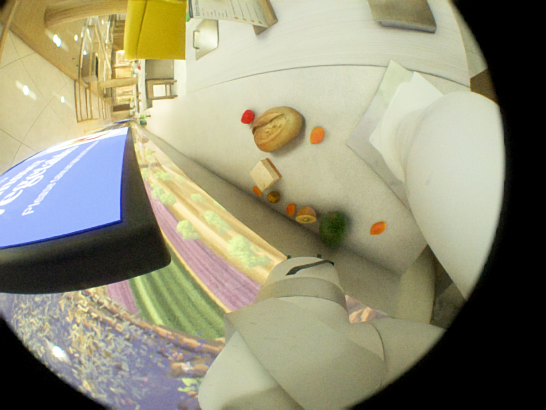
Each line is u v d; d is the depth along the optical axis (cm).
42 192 6.4
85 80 246.1
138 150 129.6
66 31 90.9
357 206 25.4
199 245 34.8
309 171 34.8
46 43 55.4
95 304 14.0
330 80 25.0
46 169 11.4
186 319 16.9
